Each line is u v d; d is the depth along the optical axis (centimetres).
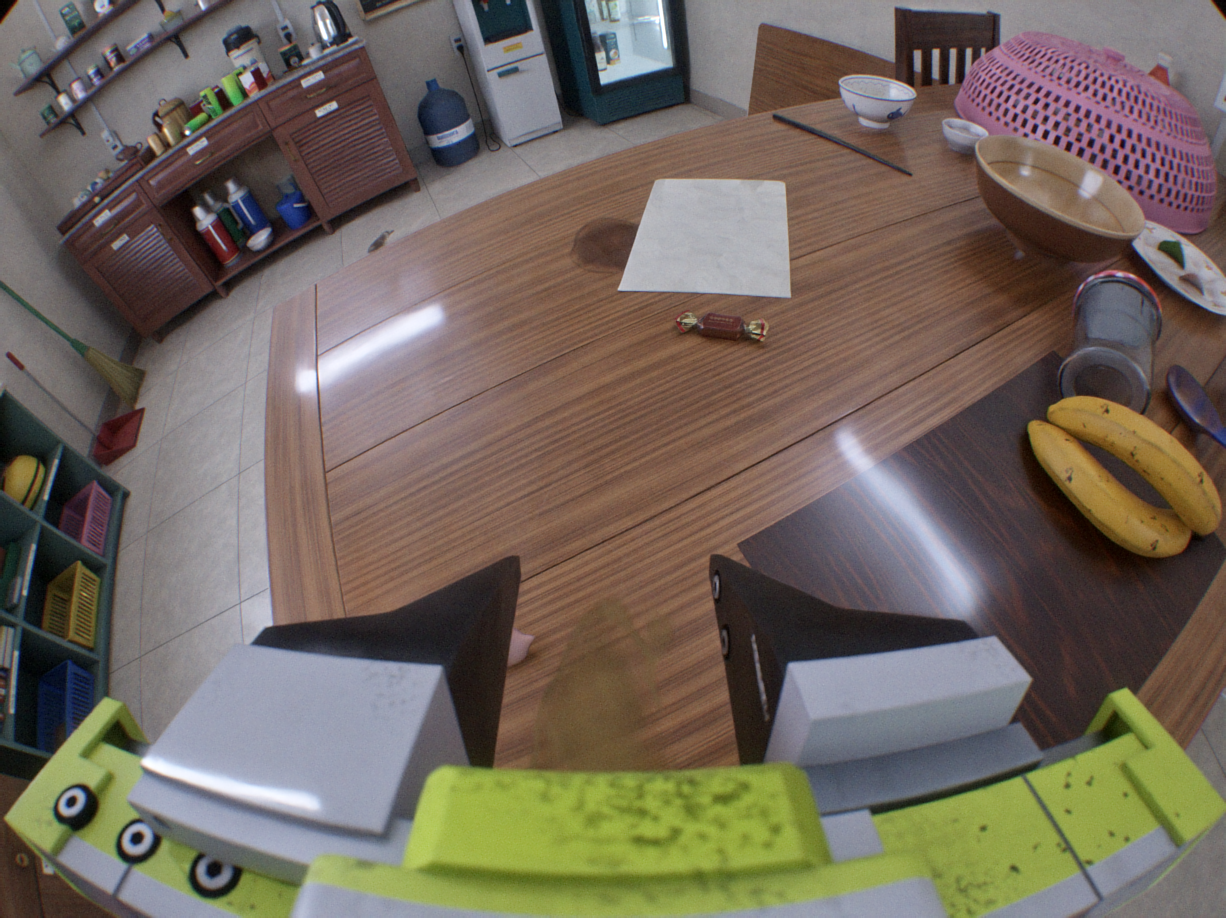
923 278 41.7
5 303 122.8
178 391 186.7
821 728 5.9
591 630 29.9
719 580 11.7
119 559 139.6
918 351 37.2
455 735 7.1
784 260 45.0
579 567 32.2
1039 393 33.1
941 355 36.6
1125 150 39.7
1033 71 45.8
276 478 41.0
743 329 39.8
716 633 28.7
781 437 35.0
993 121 54.2
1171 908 43.1
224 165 204.7
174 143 155.5
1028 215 35.4
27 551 97.9
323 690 6.2
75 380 166.7
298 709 5.8
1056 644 23.7
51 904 42.1
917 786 5.6
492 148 252.7
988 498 29.6
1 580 87.1
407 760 5.3
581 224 53.6
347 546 35.8
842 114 63.7
